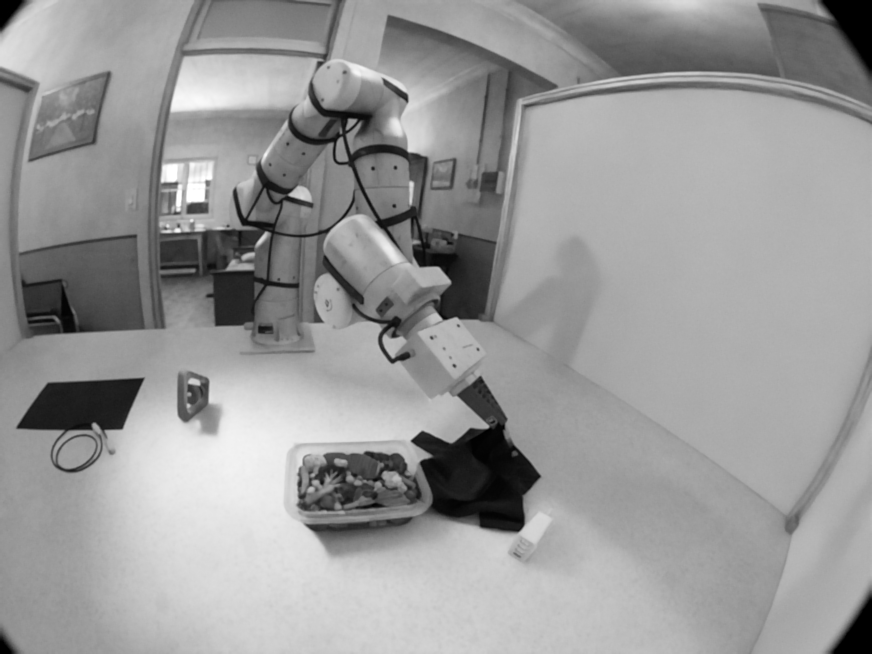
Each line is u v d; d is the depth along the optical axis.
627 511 0.414
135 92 0.852
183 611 0.187
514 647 0.222
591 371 0.888
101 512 0.244
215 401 0.561
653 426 0.666
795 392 0.340
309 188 1.505
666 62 1.396
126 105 0.858
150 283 1.286
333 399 0.650
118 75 0.738
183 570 0.236
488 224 2.843
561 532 0.384
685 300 0.609
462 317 3.314
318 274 1.718
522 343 1.122
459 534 0.379
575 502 0.441
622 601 0.259
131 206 1.100
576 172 0.873
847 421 0.189
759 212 0.396
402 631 0.240
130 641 0.114
